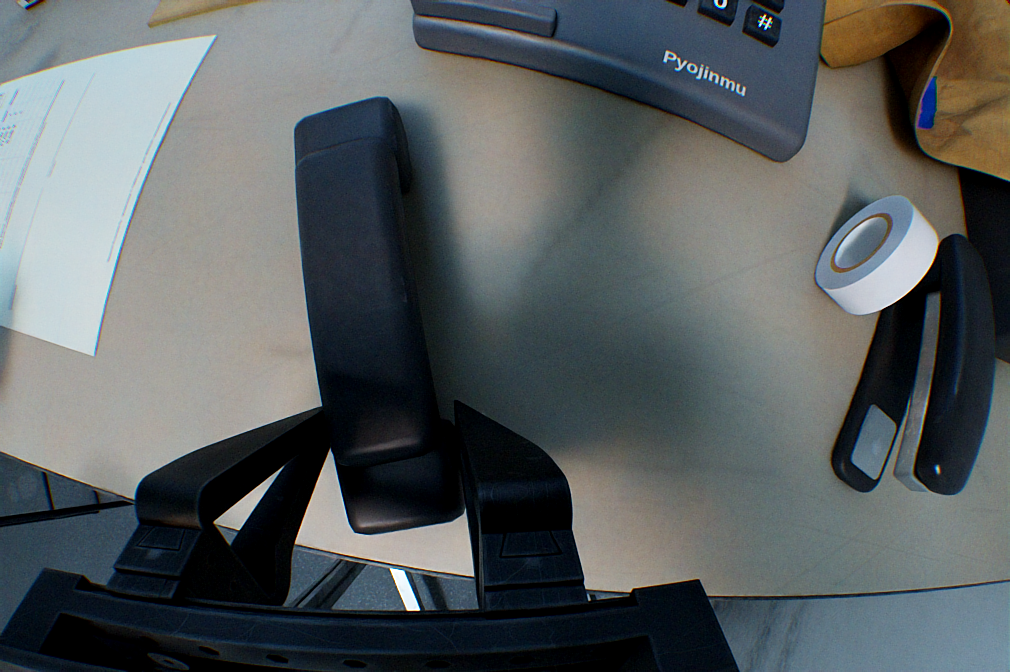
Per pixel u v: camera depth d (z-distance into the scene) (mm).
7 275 146
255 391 155
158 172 148
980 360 104
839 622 493
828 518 164
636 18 122
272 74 148
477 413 126
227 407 155
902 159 156
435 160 152
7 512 1027
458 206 154
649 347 158
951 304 116
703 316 158
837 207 157
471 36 131
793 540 164
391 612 65
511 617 65
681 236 156
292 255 153
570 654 62
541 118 152
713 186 155
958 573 169
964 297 110
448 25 127
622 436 159
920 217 103
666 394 159
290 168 151
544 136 153
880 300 123
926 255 104
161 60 143
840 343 160
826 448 162
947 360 112
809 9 111
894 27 108
